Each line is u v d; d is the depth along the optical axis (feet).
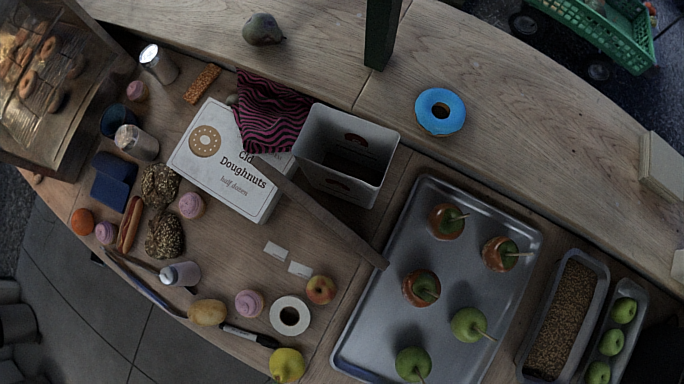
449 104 1.845
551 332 1.938
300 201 1.173
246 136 1.977
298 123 2.112
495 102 1.940
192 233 2.239
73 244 5.163
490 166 1.865
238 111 2.165
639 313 1.891
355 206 2.258
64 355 4.709
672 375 1.292
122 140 1.975
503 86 1.961
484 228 2.211
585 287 2.004
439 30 2.042
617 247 1.752
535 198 1.827
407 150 2.323
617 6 4.686
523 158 1.871
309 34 2.044
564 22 4.647
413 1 2.094
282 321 2.047
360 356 2.069
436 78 1.971
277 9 2.095
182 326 4.900
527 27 5.539
